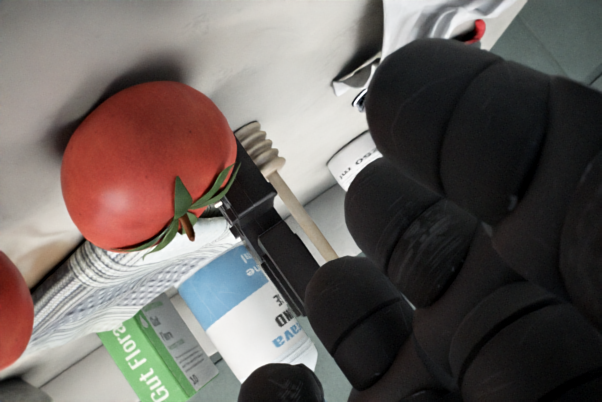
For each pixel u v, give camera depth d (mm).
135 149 134
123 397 633
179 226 170
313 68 246
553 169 50
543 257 51
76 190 138
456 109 60
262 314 473
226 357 481
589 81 724
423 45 68
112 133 134
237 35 171
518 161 53
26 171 156
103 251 238
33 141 144
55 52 116
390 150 70
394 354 114
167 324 526
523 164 53
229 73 195
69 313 265
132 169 133
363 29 238
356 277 126
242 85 213
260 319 471
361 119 421
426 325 93
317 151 426
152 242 152
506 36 731
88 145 135
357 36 242
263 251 205
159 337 495
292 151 372
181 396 468
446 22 242
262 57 200
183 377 483
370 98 72
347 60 266
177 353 504
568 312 71
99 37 123
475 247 88
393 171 104
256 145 256
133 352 479
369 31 246
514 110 55
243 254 498
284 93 253
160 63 156
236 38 173
